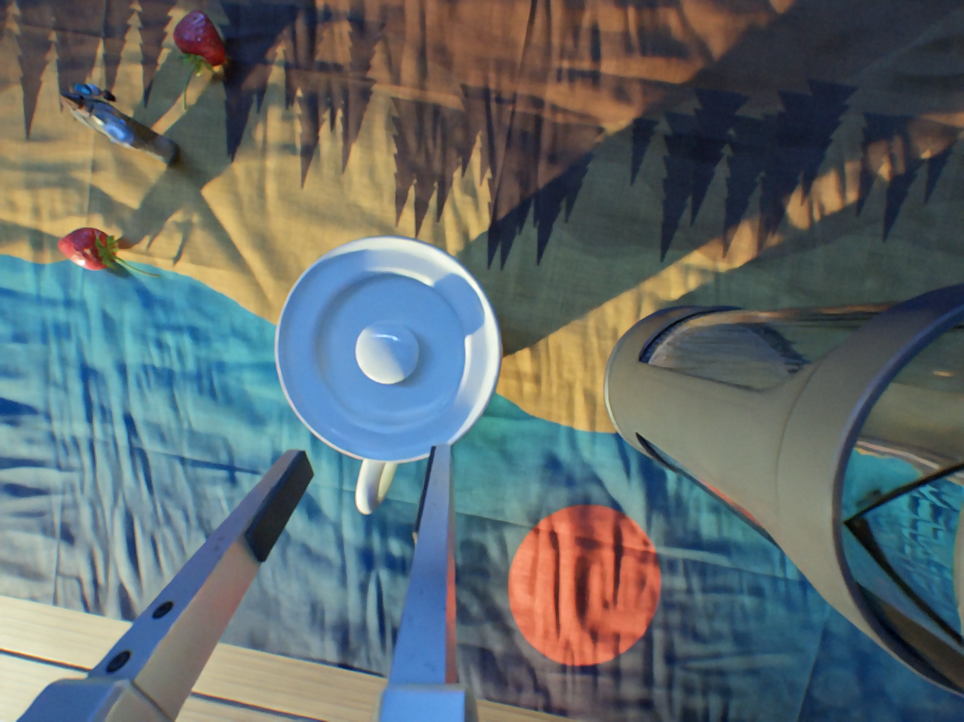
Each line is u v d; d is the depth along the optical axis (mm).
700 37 234
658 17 234
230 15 247
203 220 259
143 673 66
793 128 236
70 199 262
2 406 278
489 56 241
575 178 245
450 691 57
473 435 262
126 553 282
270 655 285
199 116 253
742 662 266
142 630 72
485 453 263
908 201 236
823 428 91
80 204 262
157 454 275
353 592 276
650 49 236
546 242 249
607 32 237
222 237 259
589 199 245
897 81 231
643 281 248
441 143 247
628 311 250
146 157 257
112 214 262
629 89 239
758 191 240
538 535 266
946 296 90
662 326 213
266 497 103
